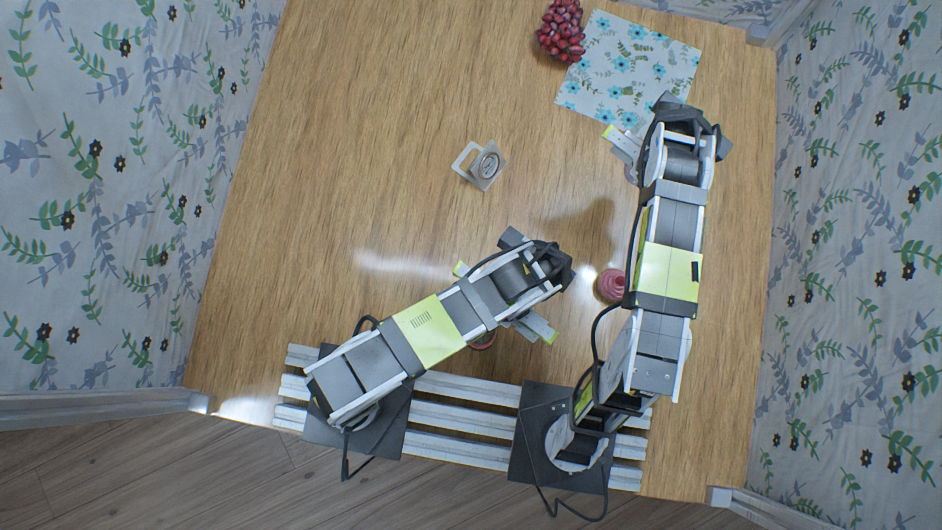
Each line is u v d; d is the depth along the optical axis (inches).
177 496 68.74
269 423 42.00
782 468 35.90
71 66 25.40
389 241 44.50
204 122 39.48
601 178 45.30
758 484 38.61
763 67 47.13
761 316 43.13
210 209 42.82
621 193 45.06
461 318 25.73
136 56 30.32
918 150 27.17
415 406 40.63
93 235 29.67
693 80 46.88
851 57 34.88
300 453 69.76
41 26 22.83
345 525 68.10
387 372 23.74
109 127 29.34
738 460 41.12
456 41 47.66
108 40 27.66
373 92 46.85
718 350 42.69
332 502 68.63
